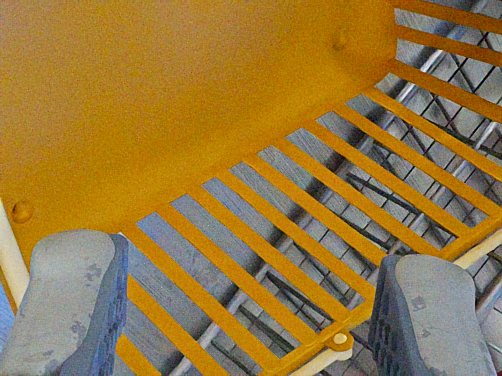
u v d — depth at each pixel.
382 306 0.152
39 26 0.267
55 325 0.134
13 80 0.268
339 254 0.374
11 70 0.267
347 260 0.378
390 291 0.150
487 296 0.299
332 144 0.314
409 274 0.150
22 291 0.195
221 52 0.304
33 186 0.284
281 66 0.320
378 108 0.357
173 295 0.334
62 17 0.270
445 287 0.148
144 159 0.302
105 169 0.296
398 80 0.358
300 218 0.350
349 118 0.322
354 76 0.334
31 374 0.126
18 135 0.275
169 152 0.306
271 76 0.319
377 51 0.336
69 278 0.143
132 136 0.297
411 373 0.134
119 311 0.152
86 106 0.284
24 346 0.131
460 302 0.147
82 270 0.145
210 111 0.310
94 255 0.147
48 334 0.132
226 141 0.314
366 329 0.400
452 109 0.381
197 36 0.297
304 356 0.258
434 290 0.147
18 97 0.271
